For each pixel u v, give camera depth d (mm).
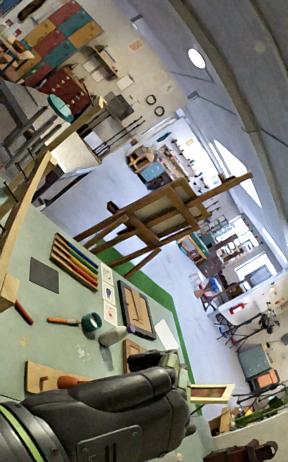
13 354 517
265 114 2309
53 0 2794
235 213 10318
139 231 1712
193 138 7839
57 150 1551
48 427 81
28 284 716
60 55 3333
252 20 1201
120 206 4694
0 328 531
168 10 2275
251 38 1423
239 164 7008
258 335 6660
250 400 4921
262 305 5901
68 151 1713
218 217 10255
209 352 4384
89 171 2109
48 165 573
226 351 5499
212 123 5222
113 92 4252
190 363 3370
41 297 735
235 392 4315
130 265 3590
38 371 533
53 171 1487
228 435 909
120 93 4285
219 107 3820
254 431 848
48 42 3124
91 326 813
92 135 5846
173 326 1514
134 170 7919
